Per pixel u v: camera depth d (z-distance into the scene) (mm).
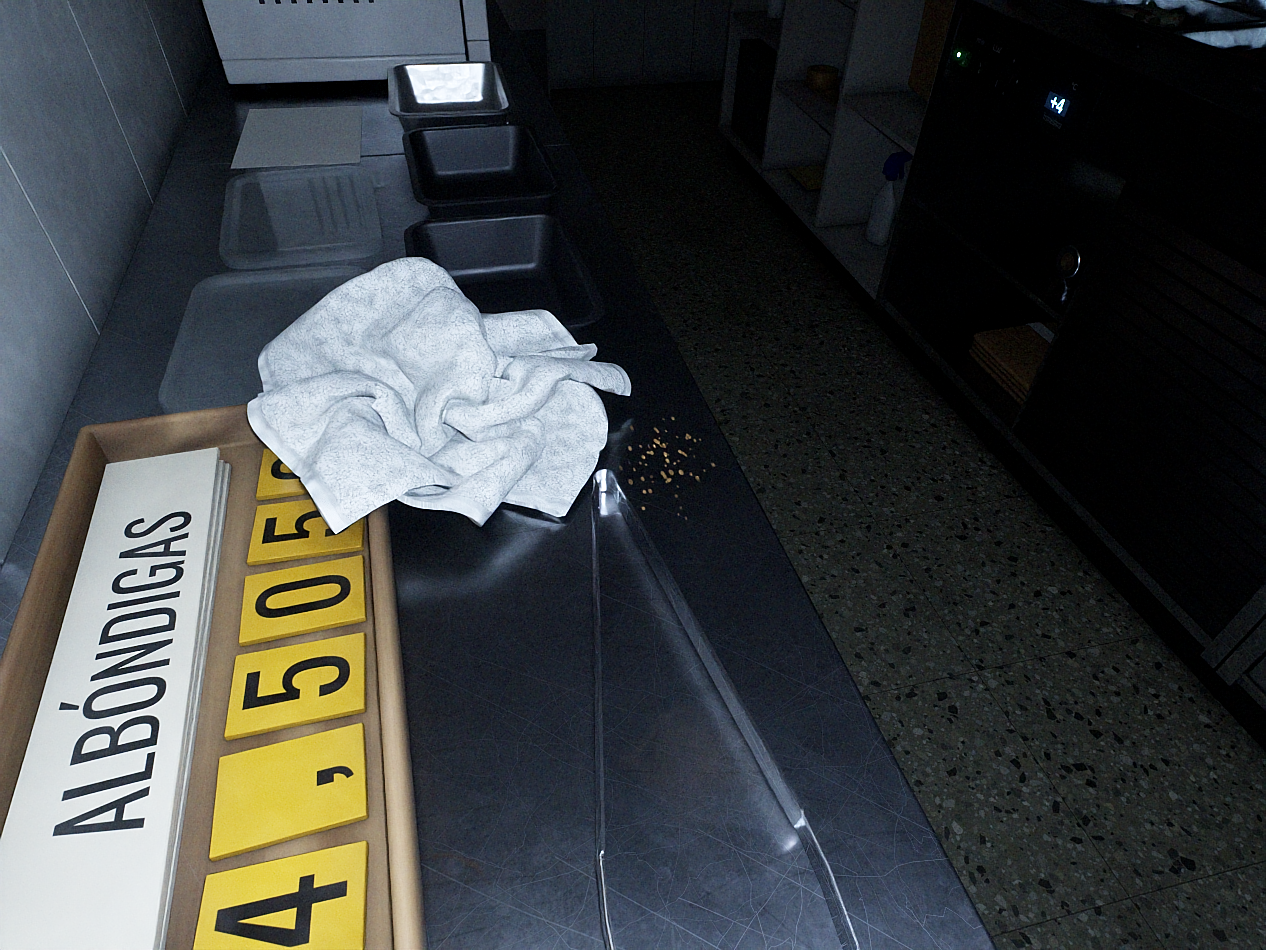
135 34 862
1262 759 1377
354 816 341
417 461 461
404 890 298
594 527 463
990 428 1944
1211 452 1331
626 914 327
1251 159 1201
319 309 553
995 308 2209
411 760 369
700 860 343
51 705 366
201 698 385
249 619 414
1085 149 1494
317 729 374
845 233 2553
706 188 3079
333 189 834
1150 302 1400
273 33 995
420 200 706
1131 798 1317
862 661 1494
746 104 3035
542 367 500
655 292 2485
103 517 452
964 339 2088
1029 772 1343
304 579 434
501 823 352
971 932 326
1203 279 1303
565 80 3899
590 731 386
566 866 340
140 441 501
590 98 3806
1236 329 1263
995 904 1189
